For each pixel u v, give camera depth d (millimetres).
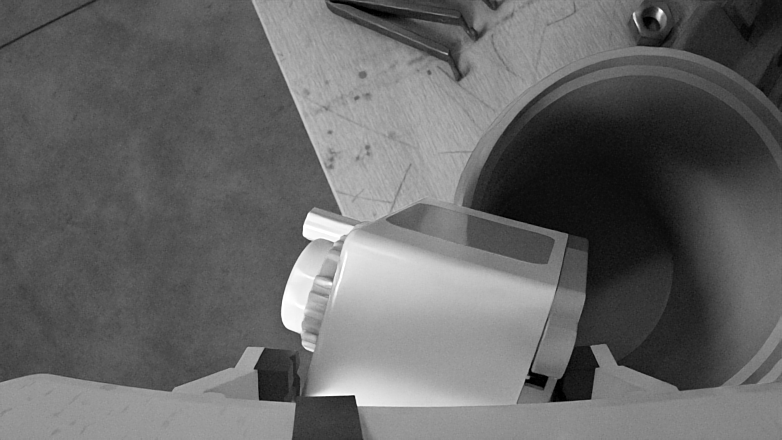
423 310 180
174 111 1567
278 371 177
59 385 150
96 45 1683
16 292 1491
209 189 1478
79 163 1576
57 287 1474
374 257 187
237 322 1356
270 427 132
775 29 437
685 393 123
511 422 125
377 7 545
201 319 1375
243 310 1363
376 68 538
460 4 541
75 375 1386
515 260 192
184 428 133
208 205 1466
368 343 185
